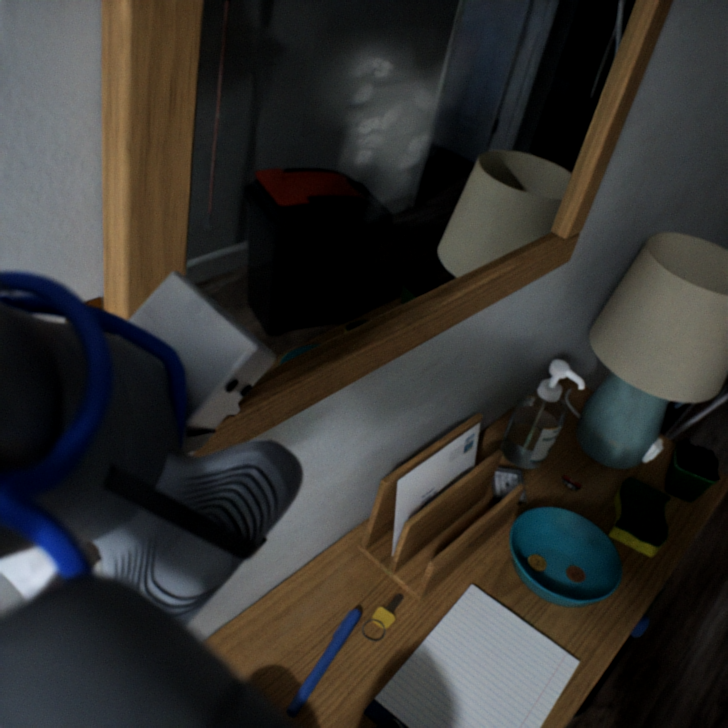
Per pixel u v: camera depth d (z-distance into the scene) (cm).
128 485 21.4
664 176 115.3
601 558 93.2
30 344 16.1
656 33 76.2
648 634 186.2
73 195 36.8
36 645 9.1
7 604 49.5
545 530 95.9
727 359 95.7
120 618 10.2
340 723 72.1
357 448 80.4
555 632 85.6
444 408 94.5
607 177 95.3
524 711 76.3
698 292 89.7
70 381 18.5
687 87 101.0
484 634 82.7
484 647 81.4
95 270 40.4
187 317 29.1
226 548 24.4
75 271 39.4
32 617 9.6
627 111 81.6
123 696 9.2
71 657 9.1
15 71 31.2
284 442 67.2
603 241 108.6
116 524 24.1
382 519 87.0
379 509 84.4
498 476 103.2
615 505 103.7
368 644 79.6
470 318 85.2
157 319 29.1
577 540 95.5
